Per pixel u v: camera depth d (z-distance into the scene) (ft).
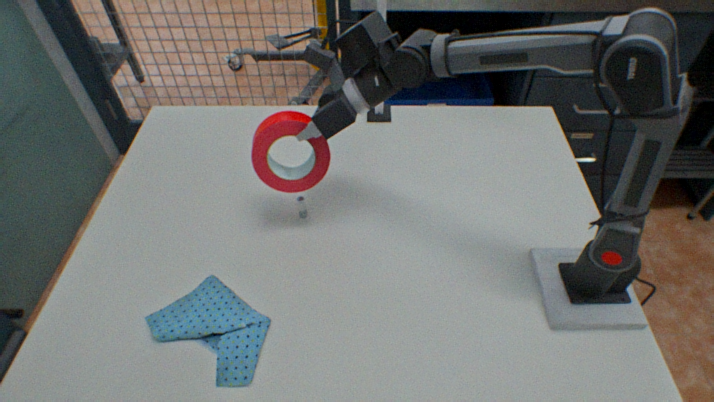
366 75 2.183
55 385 2.146
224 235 2.761
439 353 2.262
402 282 2.541
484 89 5.097
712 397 4.436
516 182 3.077
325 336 2.322
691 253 5.614
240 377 2.141
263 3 10.309
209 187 3.036
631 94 1.559
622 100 1.588
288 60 8.269
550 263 2.556
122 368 2.203
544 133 3.432
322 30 7.677
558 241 2.738
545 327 2.357
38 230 5.121
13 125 4.761
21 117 4.870
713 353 4.740
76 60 5.624
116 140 6.598
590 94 4.416
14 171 4.775
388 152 3.278
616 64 1.520
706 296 5.202
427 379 2.174
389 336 2.323
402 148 3.308
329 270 2.594
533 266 2.587
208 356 2.246
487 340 2.309
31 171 5.014
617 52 1.494
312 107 3.642
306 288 2.513
